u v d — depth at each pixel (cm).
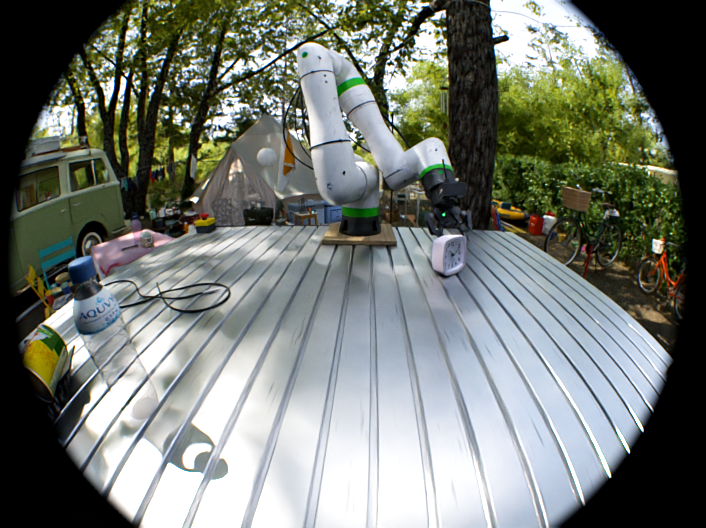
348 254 81.1
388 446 24.2
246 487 18.6
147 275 65.5
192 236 104.5
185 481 17.4
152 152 671.1
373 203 91.9
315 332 44.6
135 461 17.2
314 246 88.6
